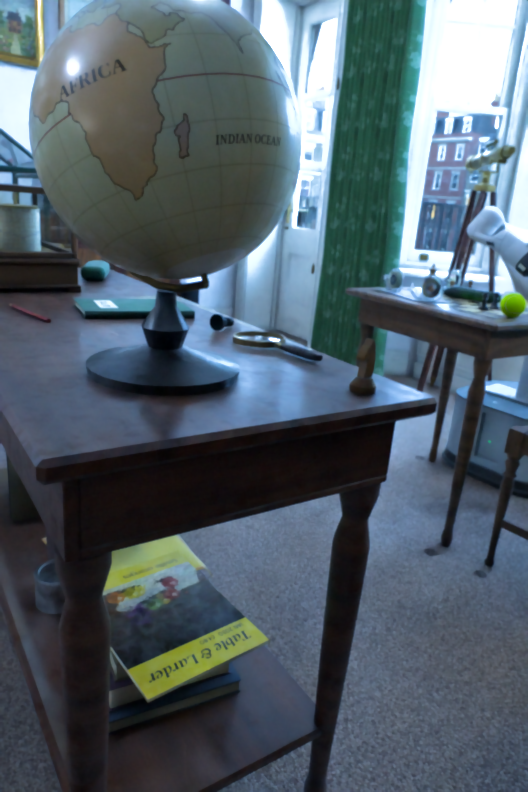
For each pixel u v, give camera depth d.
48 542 1.213
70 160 0.554
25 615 1.113
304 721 0.934
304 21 4.013
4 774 0.996
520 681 1.295
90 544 0.573
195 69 0.523
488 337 1.575
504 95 3.323
